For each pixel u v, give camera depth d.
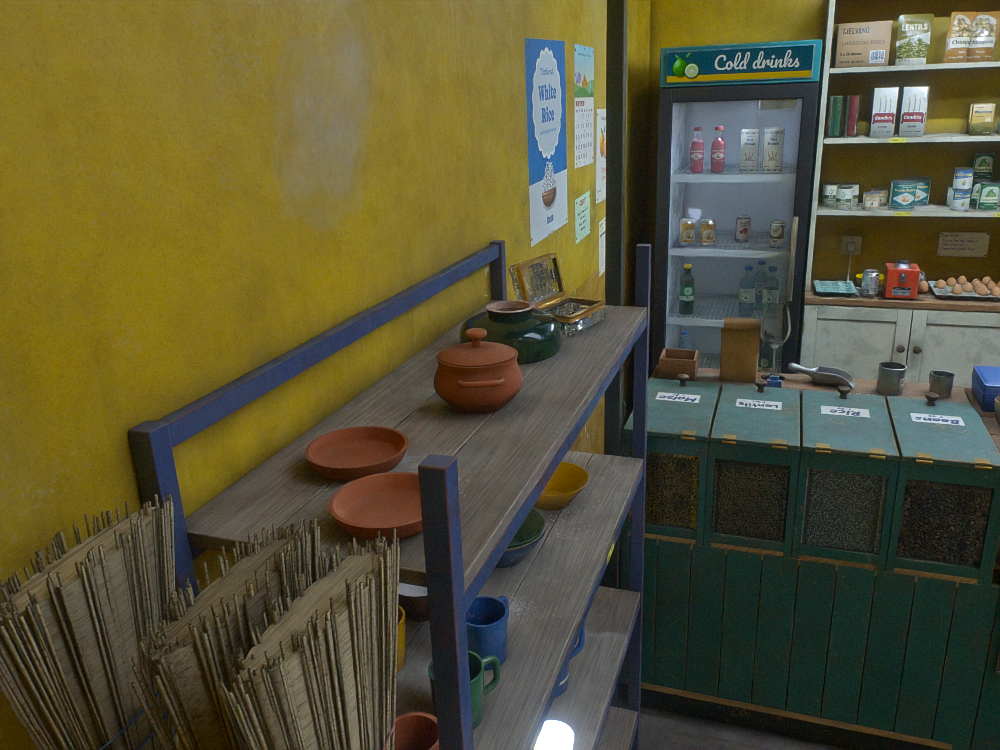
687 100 3.244
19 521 0.776
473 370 1.227
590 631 1.957
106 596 0.731
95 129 0.826
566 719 1.686
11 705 0.661
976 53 3.291
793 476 2.013
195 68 0.956
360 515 0.967
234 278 1.053
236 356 1.068
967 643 2.002
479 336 1.259
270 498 1.030
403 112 1.469
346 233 1.311
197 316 0.991
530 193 2.217
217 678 0.628
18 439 0.768
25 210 0.758
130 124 0.869
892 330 3.473
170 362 0.953
